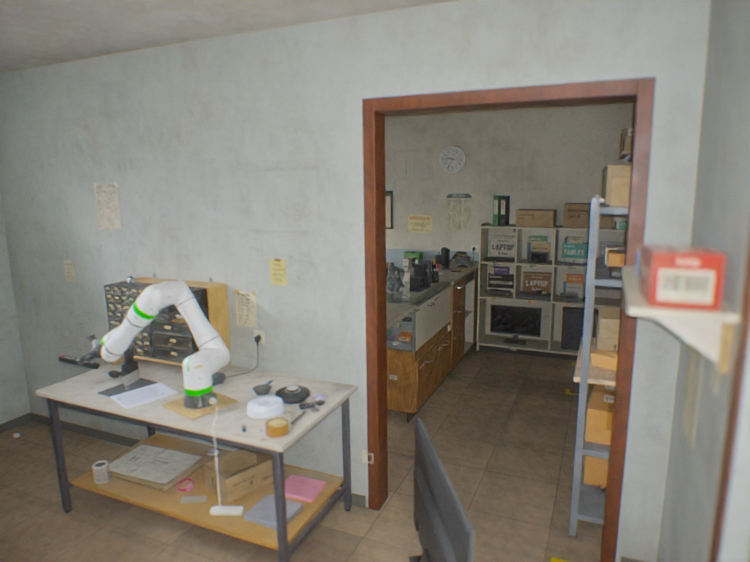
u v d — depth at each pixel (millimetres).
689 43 2049
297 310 3000
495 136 5795
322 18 2604
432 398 4583
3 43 2908
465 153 5957
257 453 3128
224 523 2606
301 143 2806
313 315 2963
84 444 3806
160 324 3135
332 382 2947
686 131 2106
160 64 3085
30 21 2538
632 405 2371
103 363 3739
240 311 3162
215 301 3090
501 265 5990
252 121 2903
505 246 5861
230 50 2880
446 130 5997
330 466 3099
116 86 3249
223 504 2763
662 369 2295
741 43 1467
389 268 4236
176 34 2831
